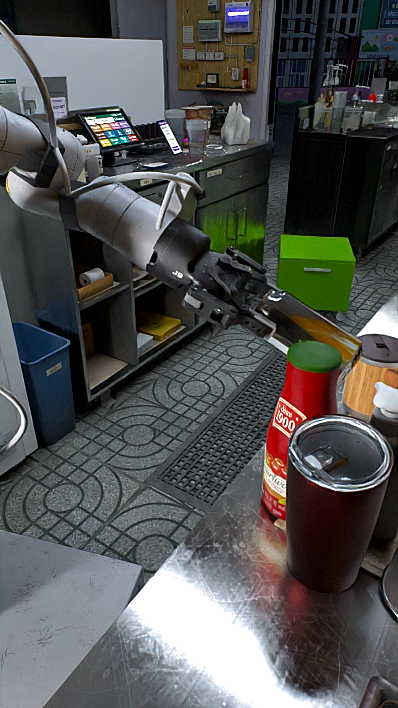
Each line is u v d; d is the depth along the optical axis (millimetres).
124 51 2450
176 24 6242
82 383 2002
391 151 3438
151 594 507
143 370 2429
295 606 497
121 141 2060
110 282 2003
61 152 554
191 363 2485
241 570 530
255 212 2718
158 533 1604
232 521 585
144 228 561
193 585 515
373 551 546
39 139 540
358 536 447
